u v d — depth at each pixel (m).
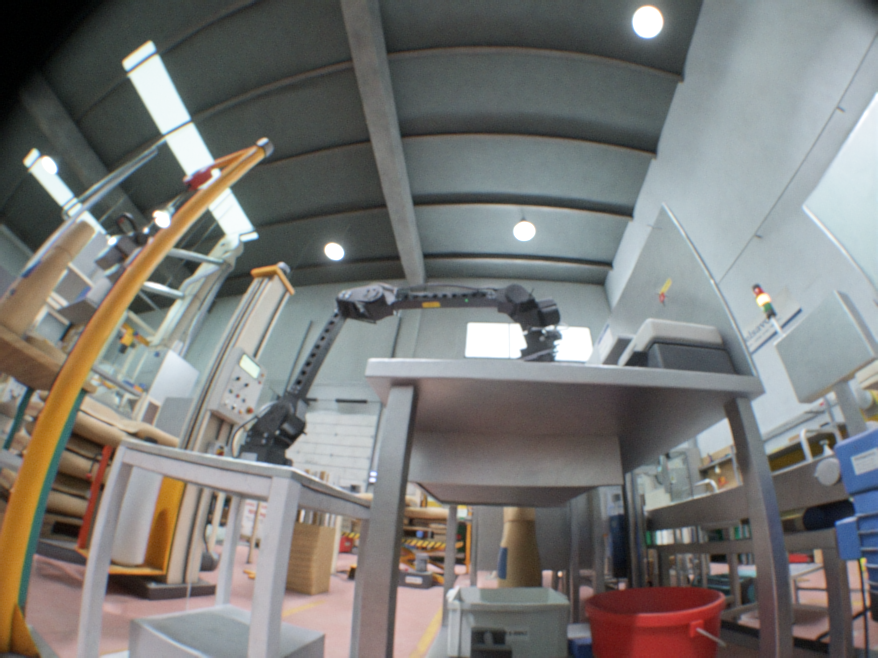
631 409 0.510
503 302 0.771
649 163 5.377
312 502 0.422
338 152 5.274
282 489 0.355
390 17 2.976
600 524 1.143
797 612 0.972
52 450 0.370
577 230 7.427
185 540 1.127
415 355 7.973
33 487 0.302
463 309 8.691
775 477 0.541
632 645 0.357
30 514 0.282
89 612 0.221
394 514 0.371
